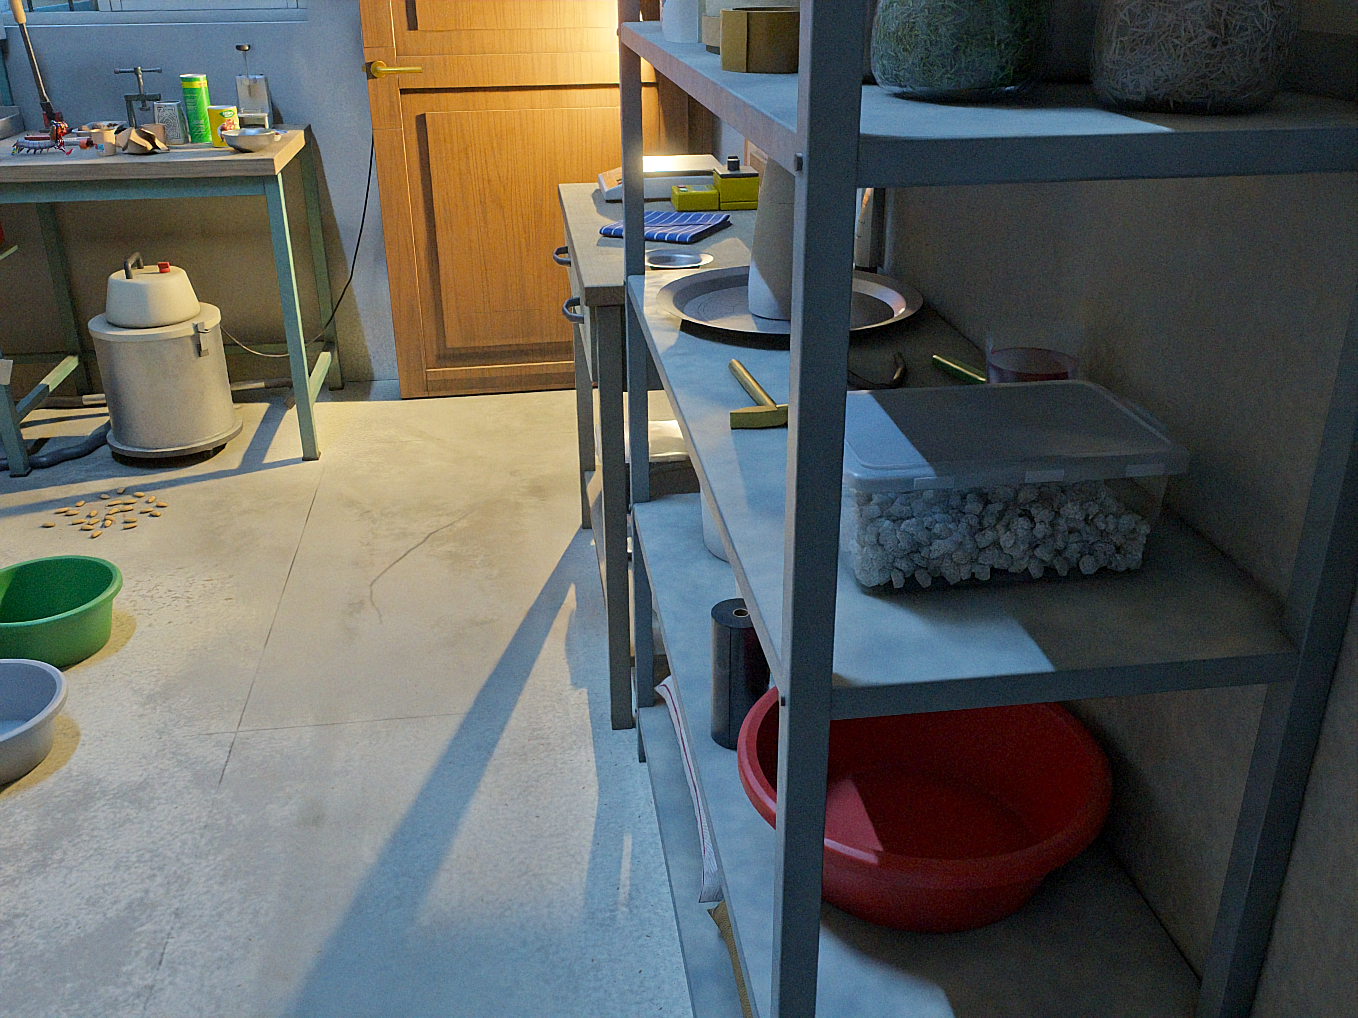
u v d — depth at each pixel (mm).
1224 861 1058
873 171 700
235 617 2769
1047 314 1344
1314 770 926
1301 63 889
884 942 1145
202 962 1829
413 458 3620
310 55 3824
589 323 2072
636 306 1775
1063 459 923
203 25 3751
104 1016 1738
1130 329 1163
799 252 723
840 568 1001
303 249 4059
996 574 990
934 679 852
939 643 893
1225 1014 1023
